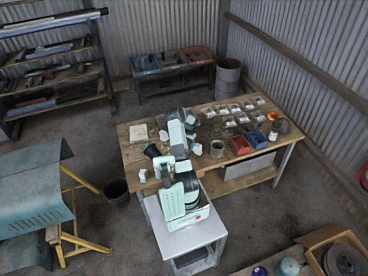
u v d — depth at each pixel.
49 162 1.525
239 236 2.120
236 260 1.959
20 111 2.920
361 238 2.029
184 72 4.167
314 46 2.188
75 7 2.842
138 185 1.571
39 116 3.495
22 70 3.097
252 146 1.814
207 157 1.742
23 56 2.542
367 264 1.509
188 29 3.627
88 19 2.438
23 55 2.548
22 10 2.624
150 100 3.710
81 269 1.899
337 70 1.999
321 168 2.544
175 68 3.386
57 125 3.323
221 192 2.164
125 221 2.247
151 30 3.433
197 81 3.815
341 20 1.804
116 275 1.872
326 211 2.259
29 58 2.519
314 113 2.454
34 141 3.084
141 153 1.781
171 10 3.336
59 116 3.478
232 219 2.250
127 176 1.626
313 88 2.373
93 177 2.638
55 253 1.993
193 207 1.231
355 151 2.039
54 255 1.979
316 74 2.142
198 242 1.319
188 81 3.820
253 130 1.945
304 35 2.260
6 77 3.081
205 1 3.396
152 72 3.297
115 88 3.887
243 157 1.756
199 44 3.892
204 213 1.289
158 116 2.056
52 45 2.799
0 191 1.360
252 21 3.084
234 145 1.757
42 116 3.492
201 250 1.803
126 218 2.271
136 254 2.010
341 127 2.128
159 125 1.963
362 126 1.904
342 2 1.752
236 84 3.415
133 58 3.483
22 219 1.344
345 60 1.900
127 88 3.981
